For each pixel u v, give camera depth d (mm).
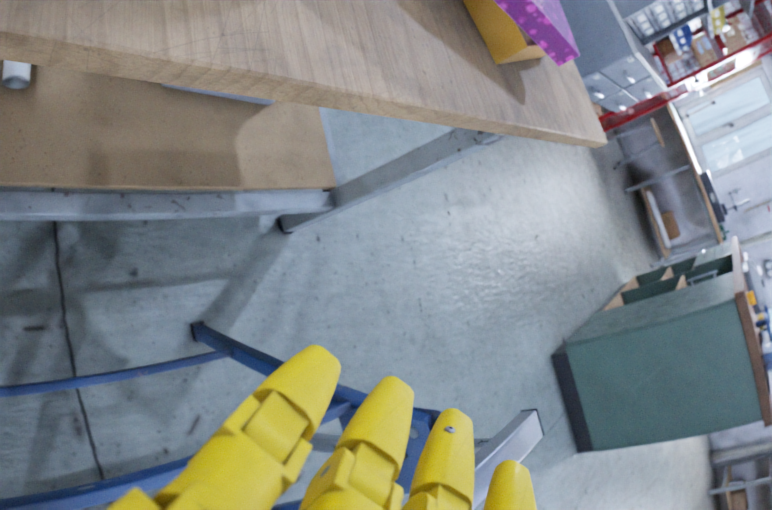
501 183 2343
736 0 2726
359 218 1474
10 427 533
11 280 664
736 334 1496
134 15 192
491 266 1945
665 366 1661
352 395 607
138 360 792
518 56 534
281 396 74
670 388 1627
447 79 404
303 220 1162
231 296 1026
